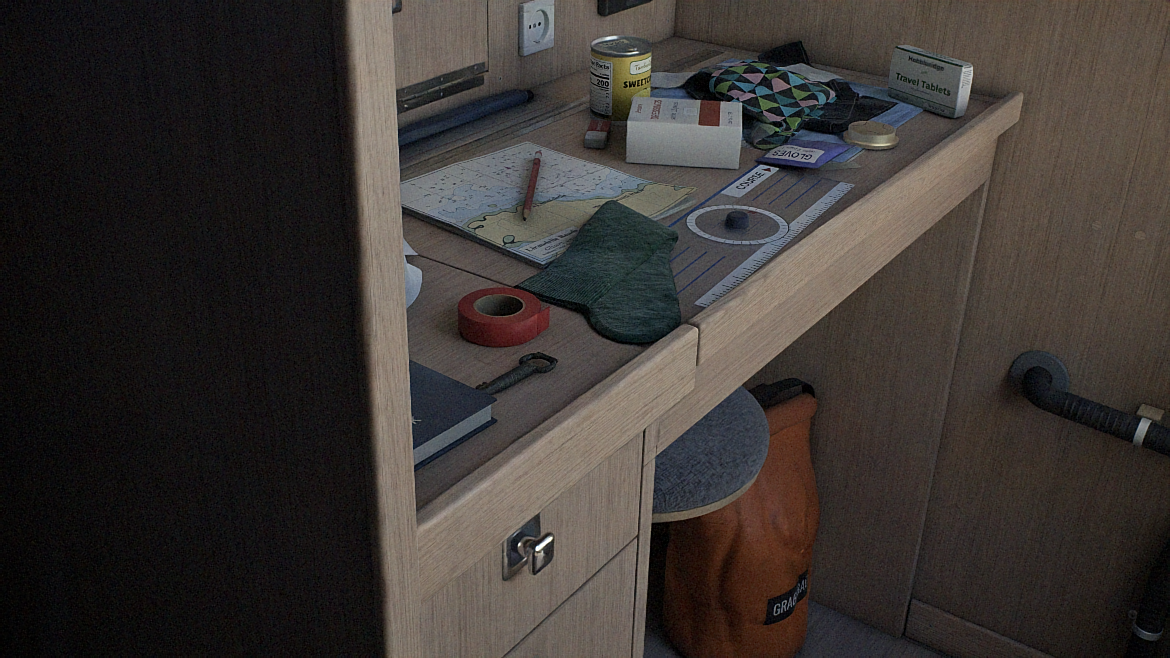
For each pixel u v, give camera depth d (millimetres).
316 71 467
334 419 545
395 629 583
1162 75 1355
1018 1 1416
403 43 1252
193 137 528
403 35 1249
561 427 749
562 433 750
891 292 1630
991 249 1547
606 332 895
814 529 1732
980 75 1473
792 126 1326
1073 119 1429
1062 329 1531
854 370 1709
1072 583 1655
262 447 588
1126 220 1436
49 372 688
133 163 563
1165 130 1374
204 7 492
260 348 558
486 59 1371
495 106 1350
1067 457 1591
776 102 1366
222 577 659
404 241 1001
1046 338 1548
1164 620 1540
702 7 1660
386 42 463
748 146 1287
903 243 1296
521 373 830
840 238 1056
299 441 567
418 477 730
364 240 486
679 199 1118
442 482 726
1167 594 1517
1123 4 1352
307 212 502
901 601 1810
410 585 583
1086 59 1396
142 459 662
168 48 516
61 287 644
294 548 605
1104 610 1642
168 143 541
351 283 502
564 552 856
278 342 548
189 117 525
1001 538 1694
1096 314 1498
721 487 1322
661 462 1319
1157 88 1363
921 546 1777
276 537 611
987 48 1457
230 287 554
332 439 551
